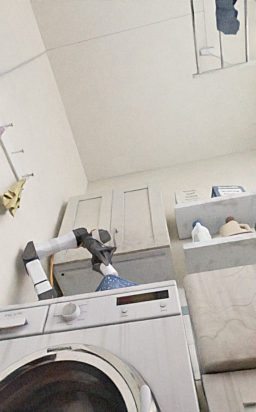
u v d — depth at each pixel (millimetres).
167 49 2421
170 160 2890
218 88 2564
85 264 1595
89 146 2827
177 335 787
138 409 619
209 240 1578
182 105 2636
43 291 1179
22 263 1417
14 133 1593
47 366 756
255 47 2408
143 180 2786
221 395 703
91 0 2263
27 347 856
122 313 875
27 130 1769
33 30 2226
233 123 2710
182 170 2781
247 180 2417
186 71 2500
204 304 870
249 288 881
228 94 2587
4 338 900
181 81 2539
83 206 2030
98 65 2483
